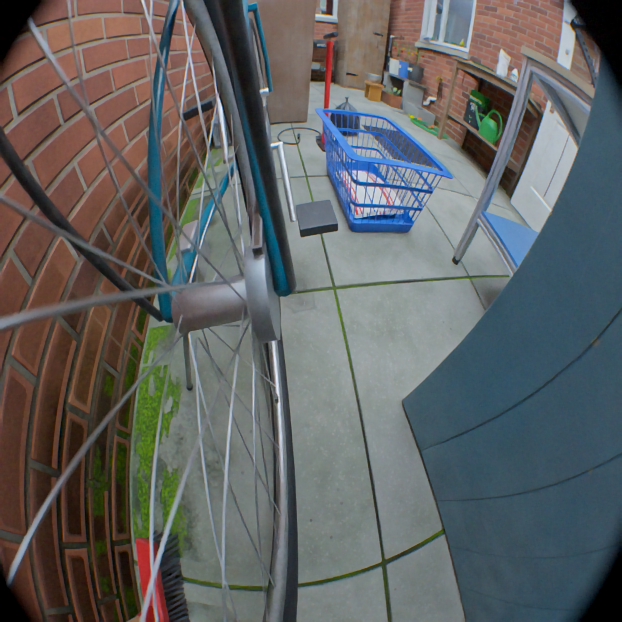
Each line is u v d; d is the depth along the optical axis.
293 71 1.126
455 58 1.019
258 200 0.162
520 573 0.090
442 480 0.324
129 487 0.336
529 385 0.148
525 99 0.212
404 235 0.764
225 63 0.195
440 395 0.323
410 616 0.219
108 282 0.365
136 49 0.264
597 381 0.053
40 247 0.150
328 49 0.751
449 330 0.566
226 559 0.297
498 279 0.695
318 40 2.460
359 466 0.403
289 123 1.443
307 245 0.708
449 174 0.538
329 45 0.732
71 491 0.156
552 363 0.115
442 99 1.825
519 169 1.062
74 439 0.204
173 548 0.275
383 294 0.620
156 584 0.183
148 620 0.119
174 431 0.417
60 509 0.114
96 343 0.315
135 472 0.353
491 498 0.196
